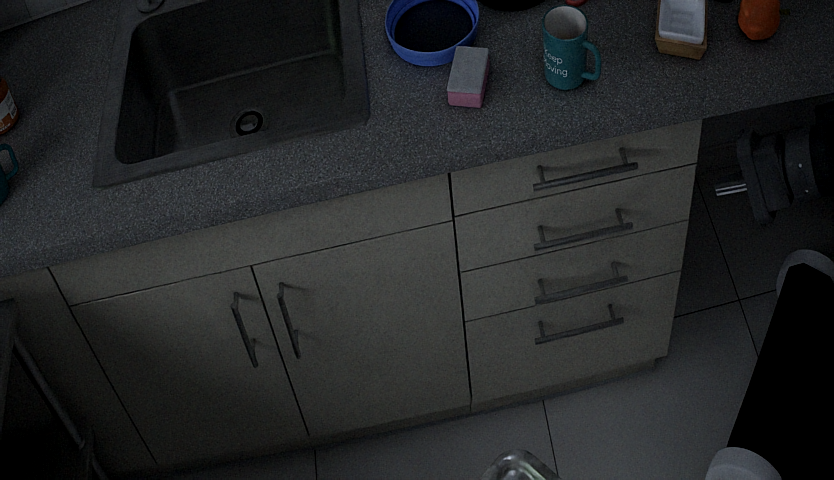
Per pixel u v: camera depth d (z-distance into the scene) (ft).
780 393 6.167
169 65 6.149
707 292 7.507
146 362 5.829
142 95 5.875
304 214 5.139
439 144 4.839
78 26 5.978
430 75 5.152
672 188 5.428
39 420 6.123
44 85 5.663
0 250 4.863
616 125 4.830
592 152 5.132
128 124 5.508
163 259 5.213
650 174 5.321
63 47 5.868
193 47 6.092
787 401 6.121
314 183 4.808
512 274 5.745
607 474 6.724
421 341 6.069
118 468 6.653
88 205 4.956
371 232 5.313
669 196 5.472
